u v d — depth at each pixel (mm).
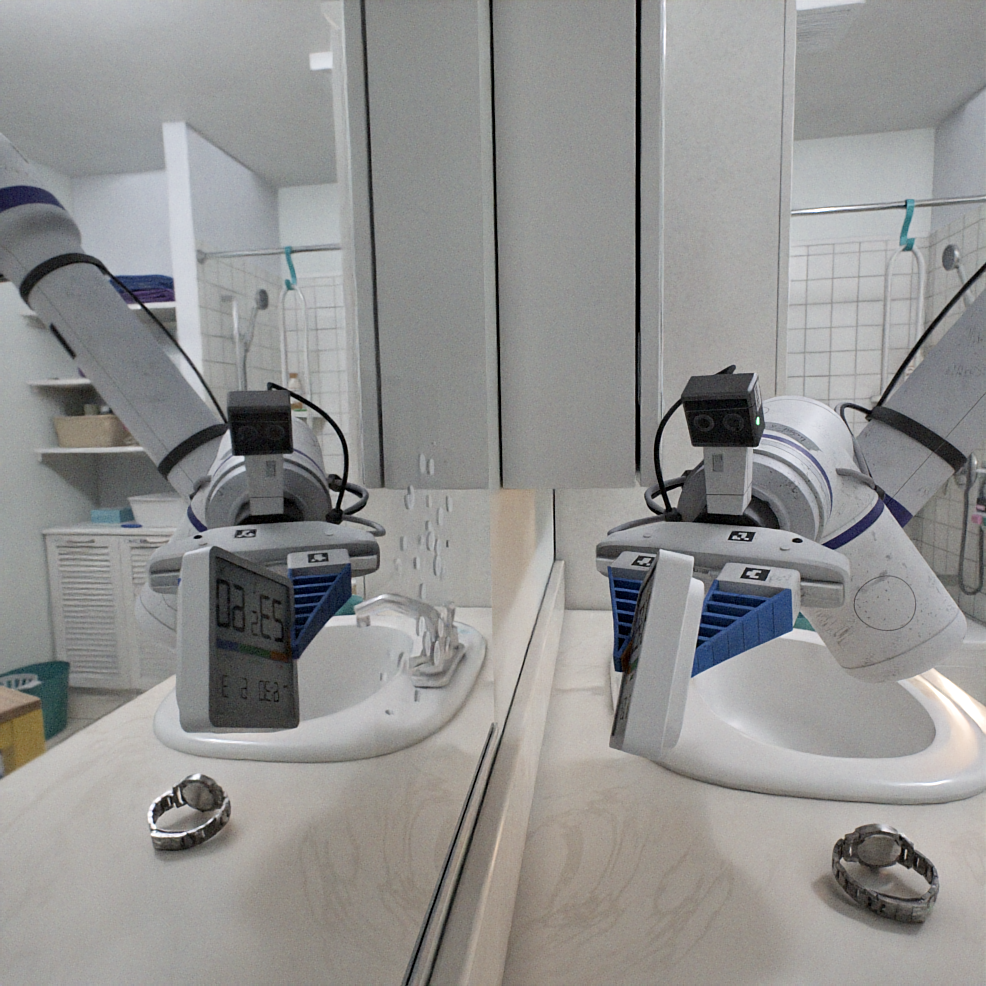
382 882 241
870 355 2955
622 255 538
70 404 100
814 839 572
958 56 2264
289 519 170
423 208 305
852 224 2912
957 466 608
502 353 562
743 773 654
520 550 730
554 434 562
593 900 505
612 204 535
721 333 1184
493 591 539
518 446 568
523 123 540
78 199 102
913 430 604
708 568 401
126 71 112
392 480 256
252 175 153
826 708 1006
